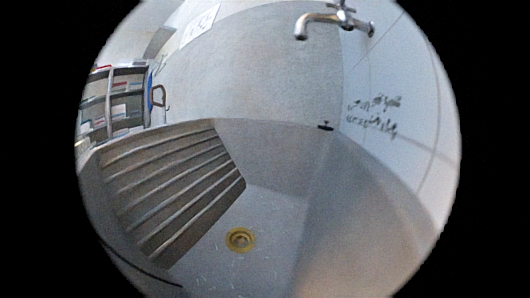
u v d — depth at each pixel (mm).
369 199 68
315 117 357
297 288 83
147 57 568
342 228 93
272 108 401
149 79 689
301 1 179
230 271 137
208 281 94
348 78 231
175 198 206
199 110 536
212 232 235
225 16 305
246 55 364
